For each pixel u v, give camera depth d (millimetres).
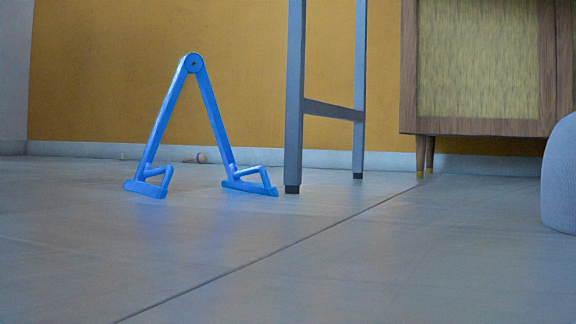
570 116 915
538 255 686
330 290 522
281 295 501
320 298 494
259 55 2830
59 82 3193
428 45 2148
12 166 2141
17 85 3177
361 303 480
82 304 439
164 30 2984
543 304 467
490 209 1190
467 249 732
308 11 2755
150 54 3010
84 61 3138
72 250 645
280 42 2798
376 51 2663
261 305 468
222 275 572
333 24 2720
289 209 1123
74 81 3160
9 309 406
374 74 2668
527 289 521
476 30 2094
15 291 456
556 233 860
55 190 1313
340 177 2131
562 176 862
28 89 3266
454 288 534
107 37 3091
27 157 2959
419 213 1110
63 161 2664
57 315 405
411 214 1093
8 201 1058
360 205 1223
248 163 2841
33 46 3253
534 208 1214
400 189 1654
